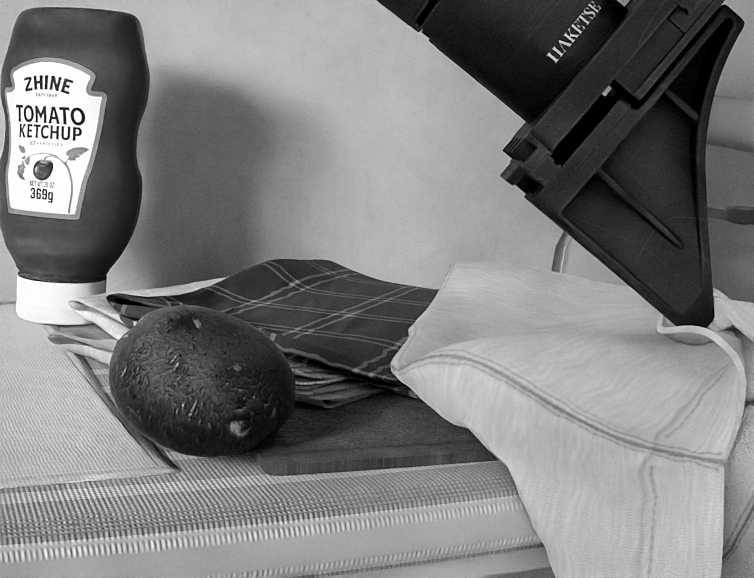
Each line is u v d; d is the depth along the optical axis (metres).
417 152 0.697
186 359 0.321
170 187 0.640
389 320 0.488
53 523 0.283
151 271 0.645
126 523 0.289
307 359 0.418
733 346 0.368
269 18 0.645
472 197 0.717
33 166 0.507
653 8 0.362
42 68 0.498
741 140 0.580
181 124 0.636
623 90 0.379
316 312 0.499
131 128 0.514
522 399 0.355
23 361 0.449
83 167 0.504
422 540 0.320
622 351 0.387
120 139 0.510
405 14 0.394
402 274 0.708
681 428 0.353
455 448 0.350
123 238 0.522
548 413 0.353
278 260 0.569
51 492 0.303
